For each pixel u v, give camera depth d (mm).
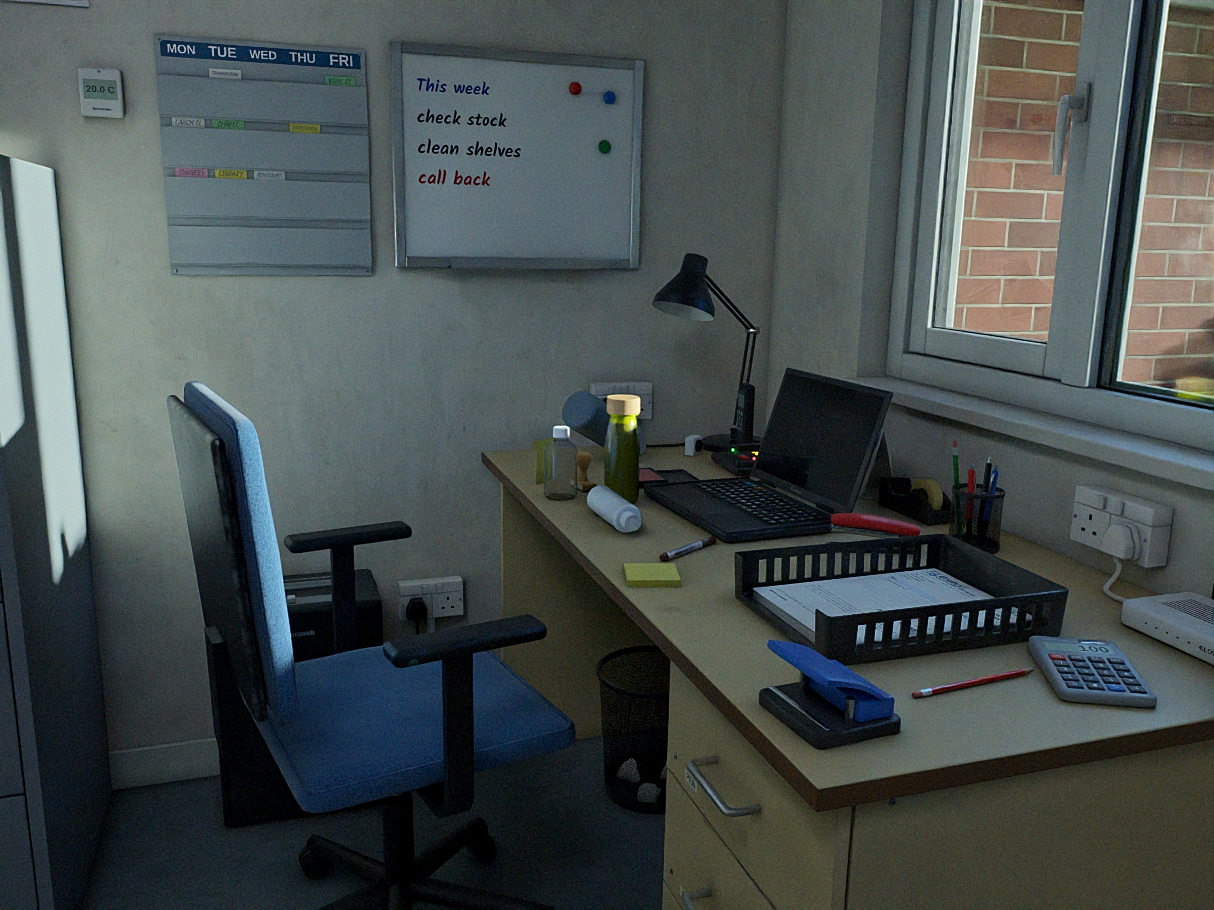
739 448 2190
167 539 2175
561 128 2251
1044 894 1058
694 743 1273
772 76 2397
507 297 2303
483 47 2175
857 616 1169
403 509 2327
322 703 1648
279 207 2099
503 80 2189
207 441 1298
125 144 1996
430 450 2319
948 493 1900
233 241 2084
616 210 2330
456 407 2318
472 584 2419
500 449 2372
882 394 1717
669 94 2326
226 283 2108
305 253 2133
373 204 2169
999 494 1600
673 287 2123
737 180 2423
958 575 1467
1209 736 1073
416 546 2355
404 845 1729
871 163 2084
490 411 2345
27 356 1660
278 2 2031
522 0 2180
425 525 2352
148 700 2232
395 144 2141
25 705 1565
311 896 1894
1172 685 1149
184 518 2177
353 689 1696
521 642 1437
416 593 2337
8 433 1513
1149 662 1211
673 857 1364
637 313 2411
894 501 1856
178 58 1990
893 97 2069
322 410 2223
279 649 1355
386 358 2245
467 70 2161
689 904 1216
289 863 1991
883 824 968
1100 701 1095
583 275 2350
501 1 2167
